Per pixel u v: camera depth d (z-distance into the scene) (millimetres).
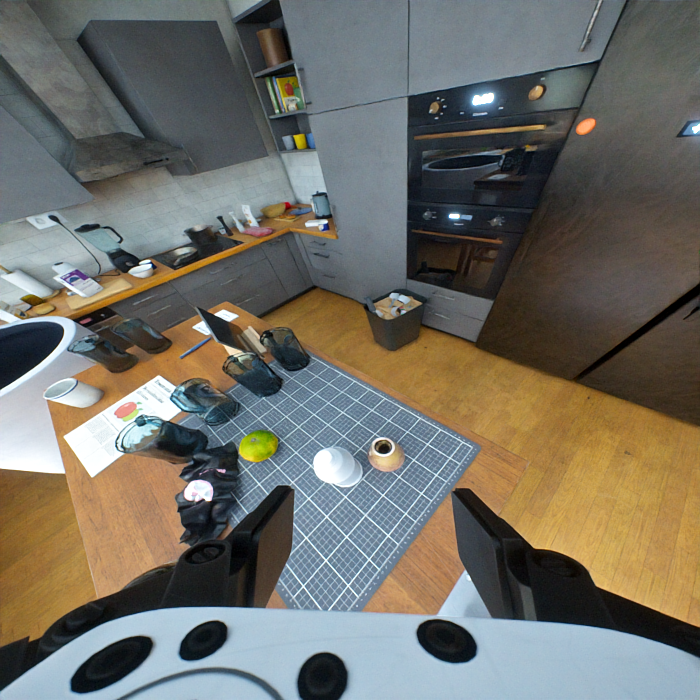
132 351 943
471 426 1509
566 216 965
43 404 1020
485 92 865
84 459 630
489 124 921
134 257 1892
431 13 804
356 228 1729
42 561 1299
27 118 1402
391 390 661
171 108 1521
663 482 1190
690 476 1193
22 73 1199
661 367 1180
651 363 1194
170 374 822
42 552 1329
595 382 1469
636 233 883
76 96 1330
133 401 751
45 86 1256
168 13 1529
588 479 1238
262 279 2341
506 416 1524
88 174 1360
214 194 2189
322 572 416
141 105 1475
